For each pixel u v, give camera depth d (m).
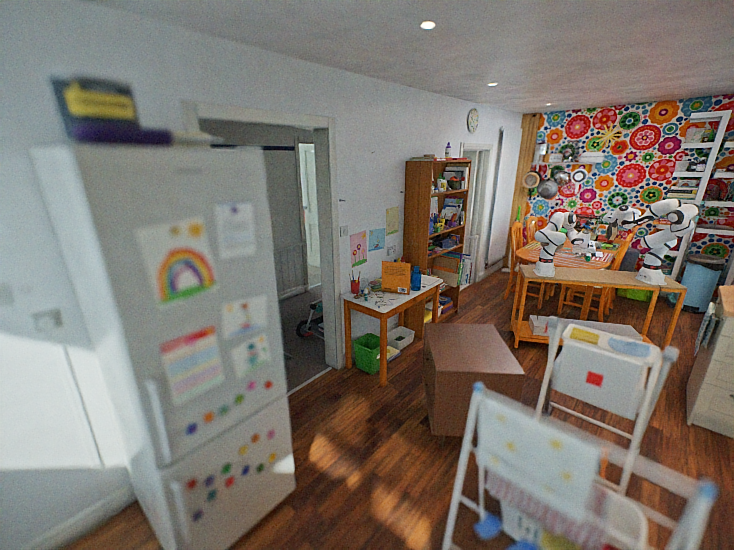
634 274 3.140
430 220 3.292
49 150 1.077
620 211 3.029
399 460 2.150
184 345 1.272
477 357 2.102
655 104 4.210
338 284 2.817
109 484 1.831
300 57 2.104
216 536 1.579
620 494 1.781
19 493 1.562
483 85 2.995
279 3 1.376
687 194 4.027
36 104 1.343
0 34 1.248
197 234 1.222
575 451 1.072
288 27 1.624
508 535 1.737
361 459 2.158
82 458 1.711
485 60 2.214
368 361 2.949
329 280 2.812
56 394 1.577
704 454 2.212
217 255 1.294
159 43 1.589
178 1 1.368
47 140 1.383
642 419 1.739
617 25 1.676
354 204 2.785
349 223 2.787
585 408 2.588
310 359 3.217
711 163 3.840
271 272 1.495
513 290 4.401
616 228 3.258
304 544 1.700
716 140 3.776
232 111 1.878
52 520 1.678
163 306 1.187
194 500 1.450
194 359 1.313
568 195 5.024
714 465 2.137
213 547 1.580
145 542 1.727
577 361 1.890
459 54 2.074
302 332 3.577
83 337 1.604
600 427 2.412
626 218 3.023
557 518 1.251
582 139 4.754
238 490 1.618
